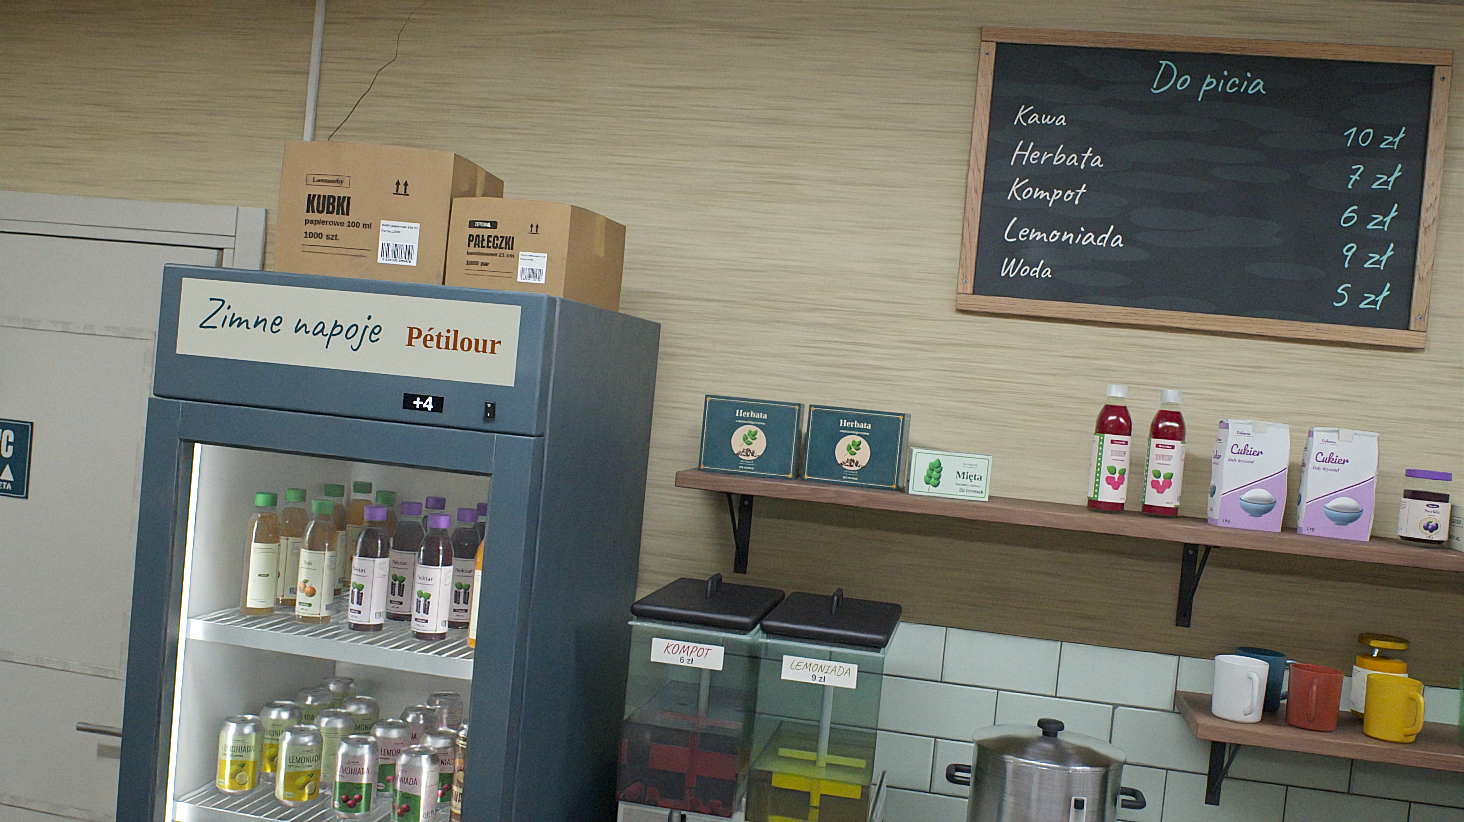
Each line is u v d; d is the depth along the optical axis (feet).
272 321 6.117
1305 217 7.238
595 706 7.230
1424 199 7.091
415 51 8.282
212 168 8.556
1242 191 7.302
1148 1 7.434
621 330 7.018
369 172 6.686
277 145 8.466
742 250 7.885
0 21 8.866
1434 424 7.151
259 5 8.490
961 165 7.637
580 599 6.760
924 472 7.090
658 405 7.987
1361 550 6.470
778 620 6.400
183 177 8.597
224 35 8.539
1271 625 7.317
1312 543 6.514
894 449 7.237
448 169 6.654
